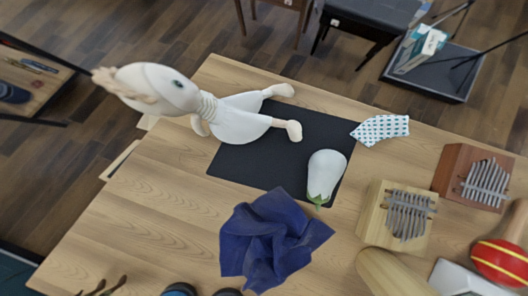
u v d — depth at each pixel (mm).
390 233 290
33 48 866
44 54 910
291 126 304
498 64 1358
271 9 1415
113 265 302
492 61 1362
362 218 316
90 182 1122
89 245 308
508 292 264
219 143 348
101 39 1329
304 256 301
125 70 160
